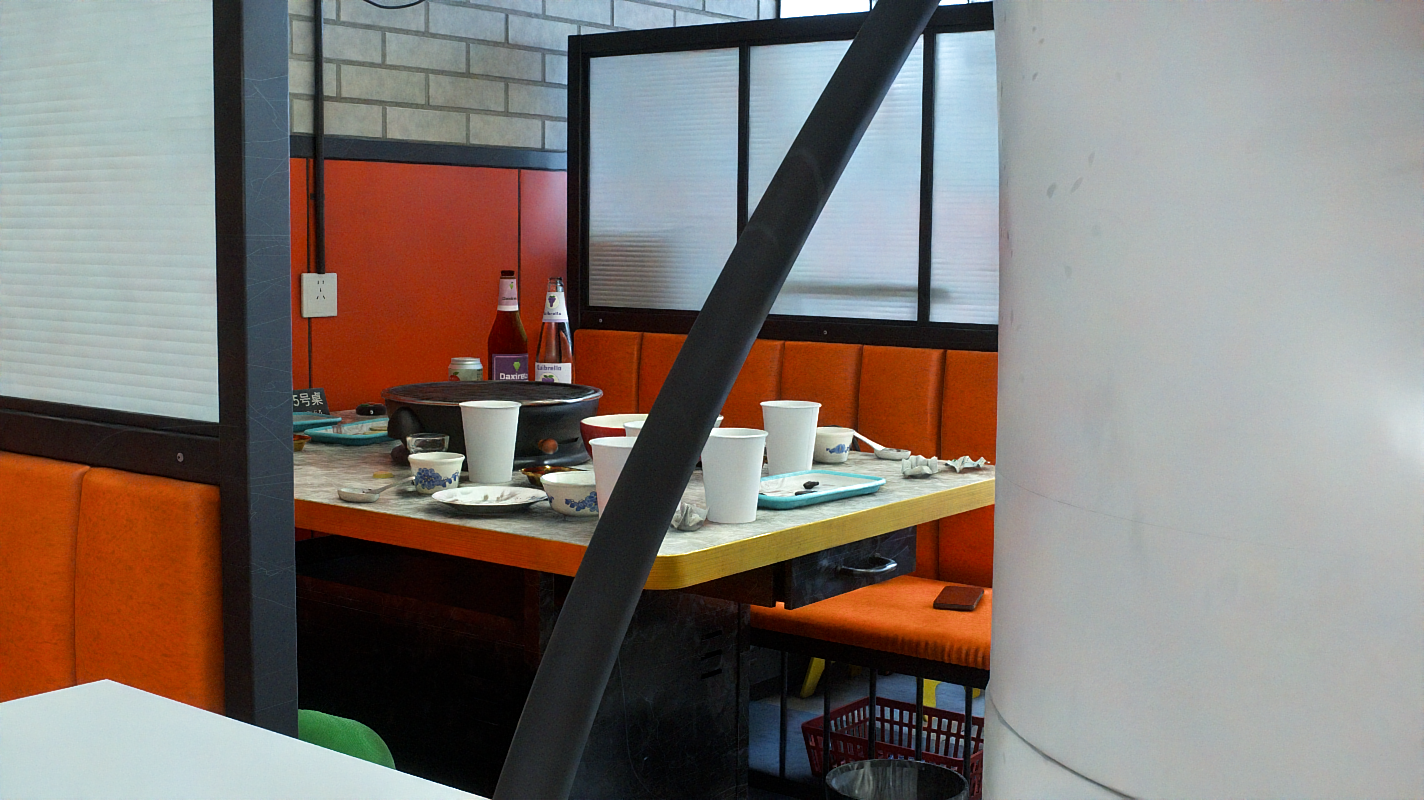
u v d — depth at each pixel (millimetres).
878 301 3317
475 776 2357
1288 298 117
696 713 2564
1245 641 115
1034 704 137
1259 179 122
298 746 779
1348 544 110
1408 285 113
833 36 3320
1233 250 121
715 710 2604
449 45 3498
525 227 3726
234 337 1378
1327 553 111
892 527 2241
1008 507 144
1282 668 113
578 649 133
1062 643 132
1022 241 141
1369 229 116
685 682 2535
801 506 2189
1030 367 138
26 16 1570
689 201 3580
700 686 2568
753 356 3446
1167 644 121
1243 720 116
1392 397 111
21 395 1627
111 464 1509
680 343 3561
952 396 3168
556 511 2067
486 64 3590
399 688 2439
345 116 3286
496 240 3655
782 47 3407
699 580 1895
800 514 2134
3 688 1570
